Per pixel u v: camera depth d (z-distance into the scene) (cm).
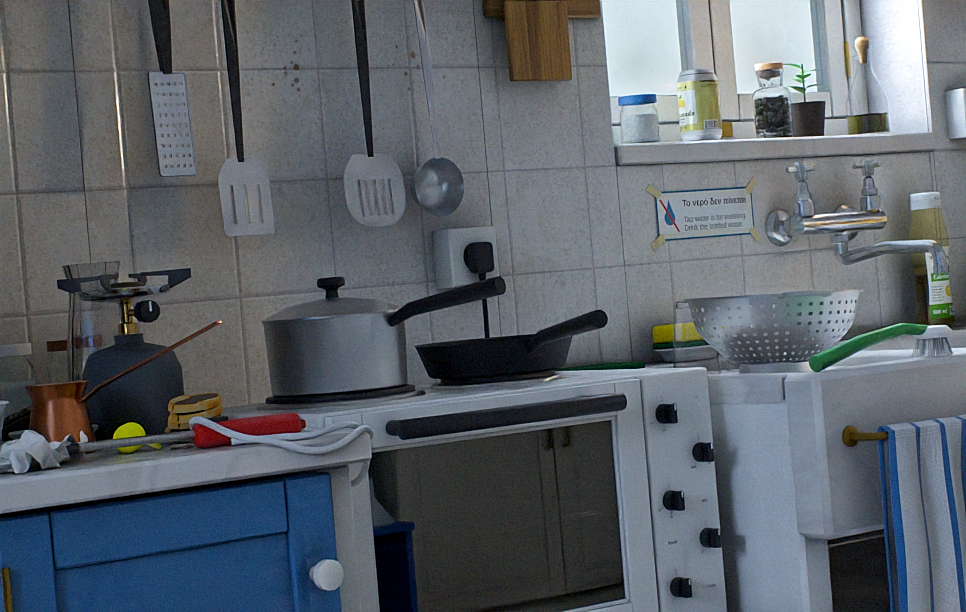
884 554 348.9
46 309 262.1
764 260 334.5
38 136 262.5
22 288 260.4
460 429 233.0
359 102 290.8
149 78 265.4
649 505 256.1
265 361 280.2
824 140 342.3
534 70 303.2
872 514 258.0
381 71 293.1
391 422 233.6
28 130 261.8
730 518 267.1
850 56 367.8
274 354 249.9
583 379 257.8
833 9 366.4
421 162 296.4
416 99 296.4
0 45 260.1
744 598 266.1
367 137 285.1
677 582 257.0
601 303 314.5
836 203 344.6
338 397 245.5
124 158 269.3
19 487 194.2
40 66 263.1
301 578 213.2
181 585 206.0
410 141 295.5
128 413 232.2
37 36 263.0
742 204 332.0
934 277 347.2
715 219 328.5
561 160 311.2
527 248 306.8
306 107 285.7
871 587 324.3
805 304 273.5
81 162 265.8
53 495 196.1
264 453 209.6
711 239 328.1
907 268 353.8
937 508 257.0
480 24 303.5
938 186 359.2
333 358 246.1
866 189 339.7
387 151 293.1
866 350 330.0
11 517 195.5
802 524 256.9
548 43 304.9
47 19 263.9
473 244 293.5
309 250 285.0
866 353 299.0
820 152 341.7
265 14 282.5
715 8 350.0
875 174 350.3
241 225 272.4
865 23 369.2
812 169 329.5
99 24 268.1
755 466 262.7
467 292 242.2
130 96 270.2
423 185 293.3
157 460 203.0
